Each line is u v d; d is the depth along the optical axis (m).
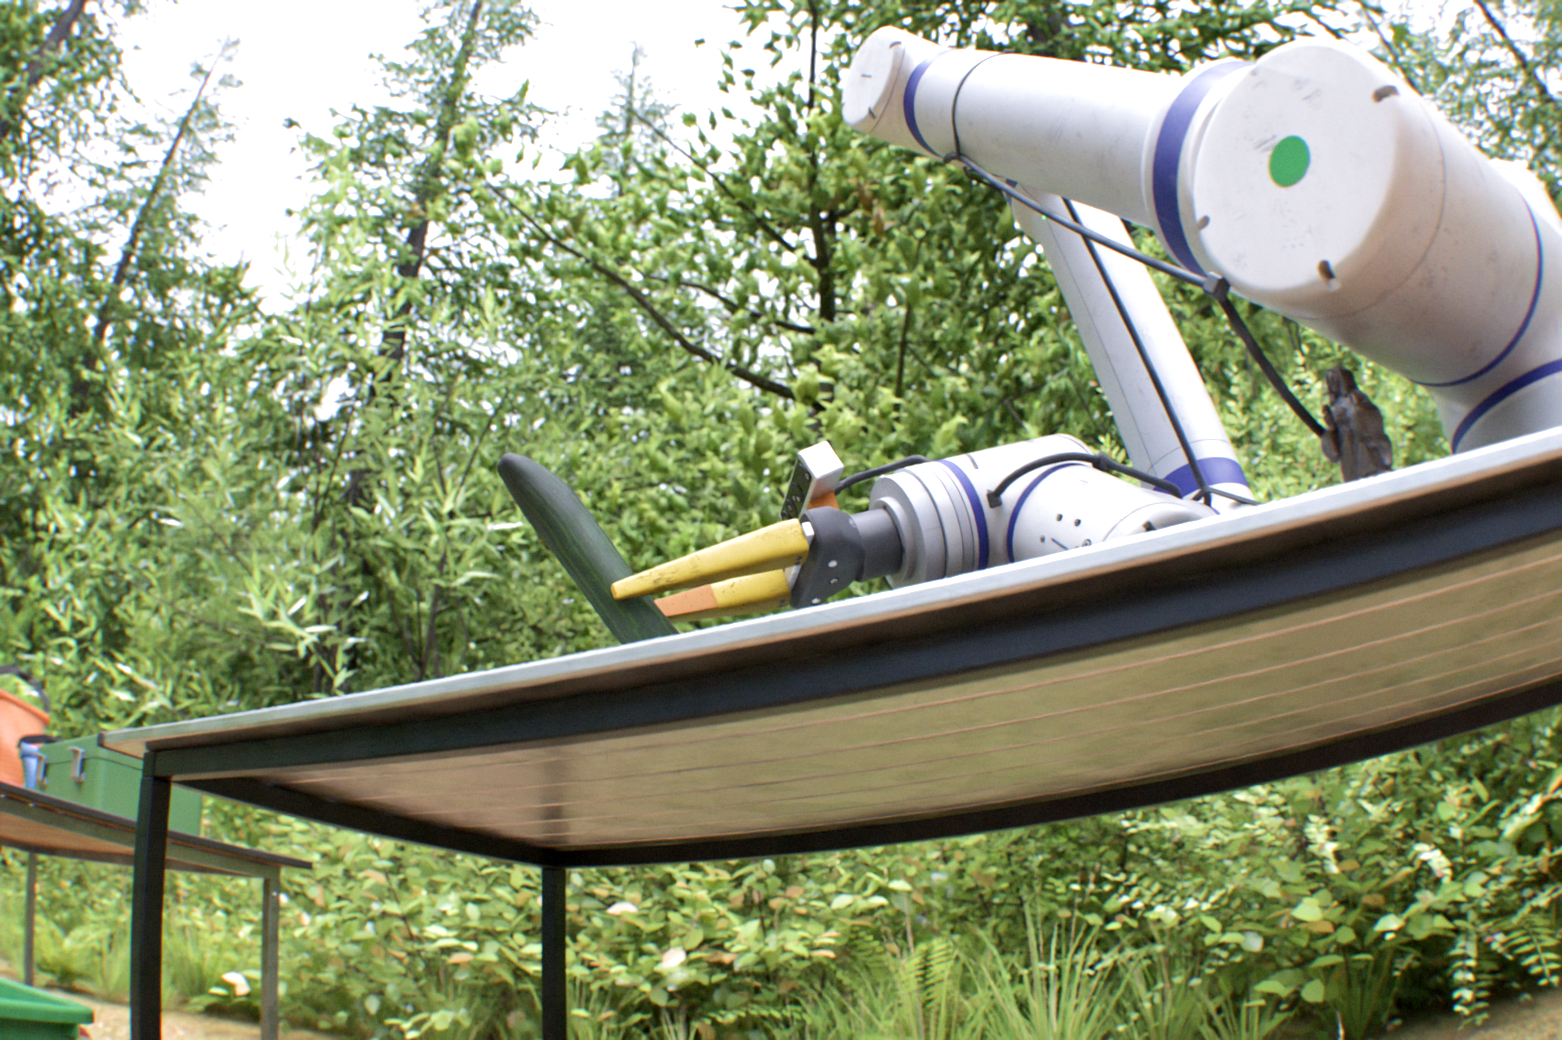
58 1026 0.522
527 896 2.775
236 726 0.615
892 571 0.749
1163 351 0.815
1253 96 0.483
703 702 0.478
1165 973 2.194
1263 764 0.803
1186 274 0.531
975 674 0.425
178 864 1.477
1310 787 2.084
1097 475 0.695
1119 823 2.613
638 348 7.221
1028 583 0.399
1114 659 0.495
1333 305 0.447
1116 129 0.634
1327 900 1.642
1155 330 0.830
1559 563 0.411
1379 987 1.856
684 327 14.673
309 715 0.579
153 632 7.377
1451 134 0.416
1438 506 0.341
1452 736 0.723
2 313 7.826
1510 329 0.461
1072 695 0.554
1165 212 0.578
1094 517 0.648
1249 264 0.481
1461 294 0.435
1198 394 0.791
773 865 2.776
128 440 4.835
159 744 0.683
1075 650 0.403
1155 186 0.577
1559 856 1.724
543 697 0.525
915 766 0.712
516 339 10.892
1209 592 0.383
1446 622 0.484
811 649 0.458
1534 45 5.335
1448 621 0.483
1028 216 0.992
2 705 1.746
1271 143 0.470
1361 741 0.763
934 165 6.741
